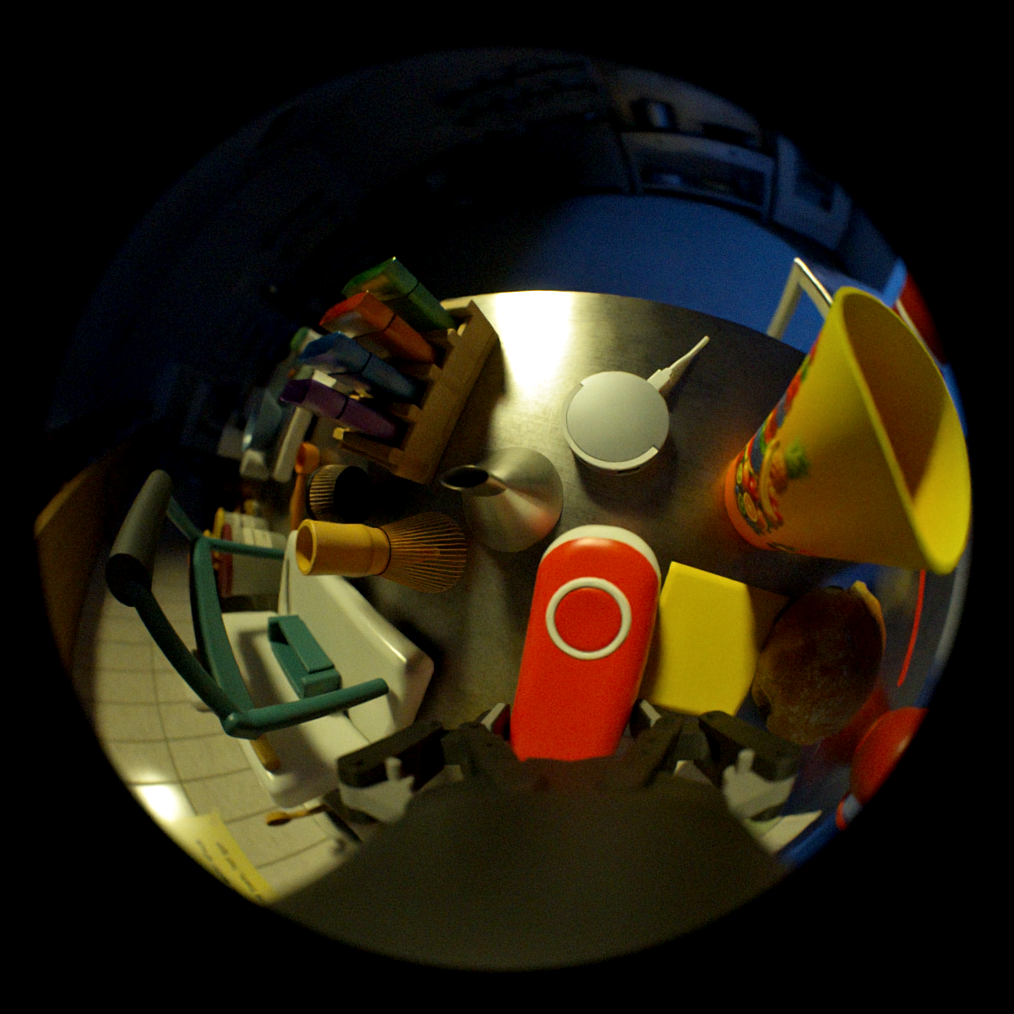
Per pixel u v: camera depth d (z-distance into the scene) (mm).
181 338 1019
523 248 1416
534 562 169
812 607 69
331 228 1757
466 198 1597
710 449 131
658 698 120
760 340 114
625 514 150
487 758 58
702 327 136
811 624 64
